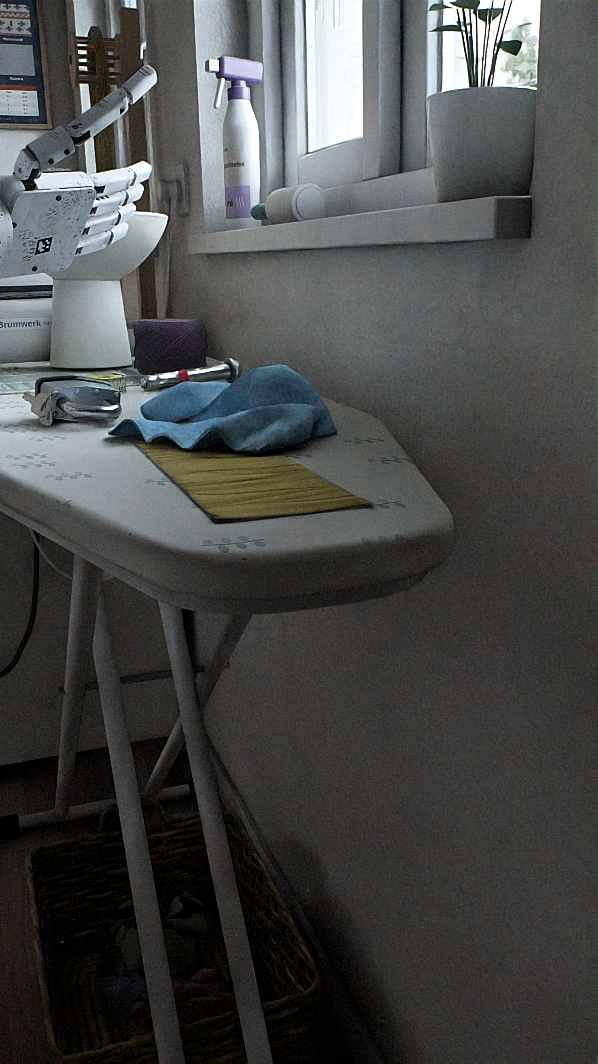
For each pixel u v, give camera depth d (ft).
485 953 3.007
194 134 5.266
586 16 2.053
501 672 2.714
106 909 4.939
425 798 3.312
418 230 2.678
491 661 2.762
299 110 4.843
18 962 4.934
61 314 4.193
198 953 4.554
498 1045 2.993
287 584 1.597
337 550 1.616
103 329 4.203
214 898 5.141
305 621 4.361
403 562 1.664
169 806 6.318
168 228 5.660
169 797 6.305
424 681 3.213
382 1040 4.006
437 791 3.212
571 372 2.245
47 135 2.335
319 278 3.717
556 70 2.171
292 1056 3.889
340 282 3.520
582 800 2.400
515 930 2.805
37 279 5.047
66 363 4.213
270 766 5.231
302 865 4.852
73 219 2.543
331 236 3.289
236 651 5.677
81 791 6.521
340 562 1.618
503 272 2.473
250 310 4.635
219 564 1.586
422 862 3.399
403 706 3.404
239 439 2.393
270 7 4.861
